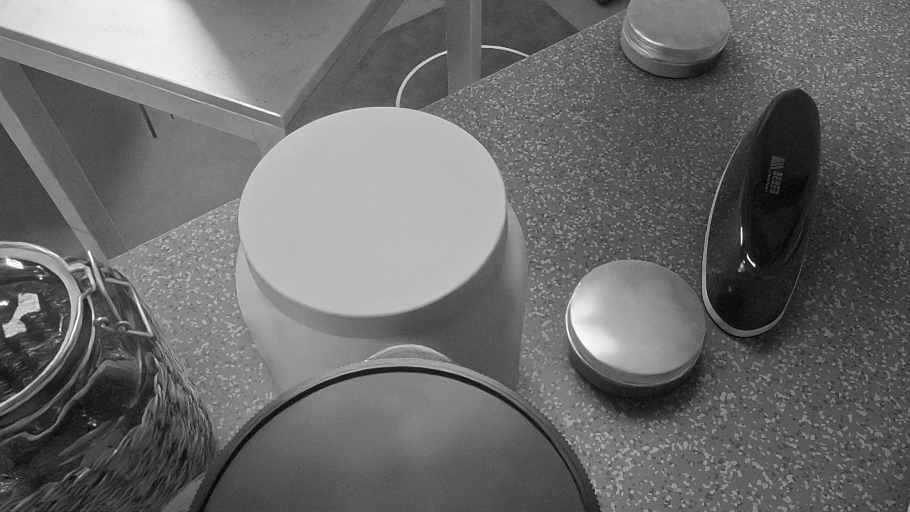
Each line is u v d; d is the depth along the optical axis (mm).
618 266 535
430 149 395
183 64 739
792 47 702
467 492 223
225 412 517
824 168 623
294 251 362
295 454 230
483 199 377
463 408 237
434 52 2026
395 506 221
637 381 498
